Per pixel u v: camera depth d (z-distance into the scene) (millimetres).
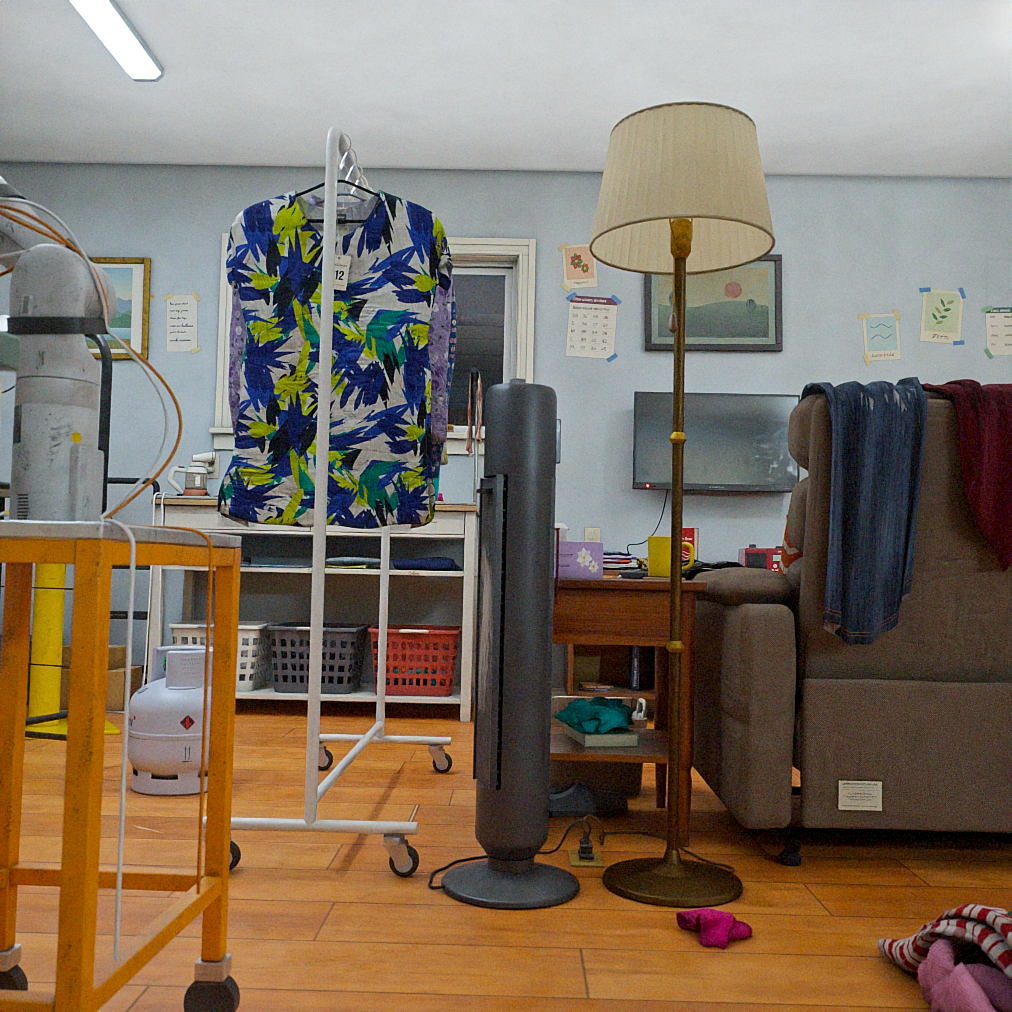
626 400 4574
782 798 2130
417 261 2159
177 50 3617
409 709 4360
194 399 4601
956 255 4588
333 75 3775
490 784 1910
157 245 4642
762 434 4440
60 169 4667
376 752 3346
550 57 3605
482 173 4639
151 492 4581
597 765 2778
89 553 973
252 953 1606
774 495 4542
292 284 2157
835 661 2203
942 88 3767
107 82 3872
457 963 1585
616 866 2057
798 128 4134
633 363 4582
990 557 2162
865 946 1698
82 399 1179
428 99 3952
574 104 3966
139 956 1084
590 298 4599
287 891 1912
